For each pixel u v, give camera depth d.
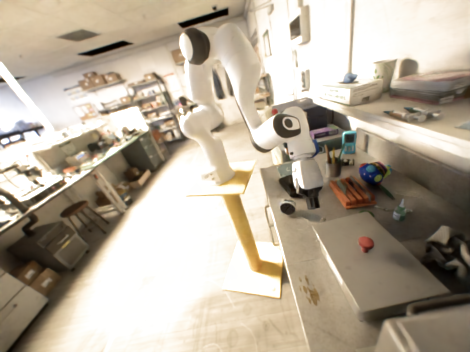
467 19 0.477
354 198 0.679
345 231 0.493
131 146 3.617
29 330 1.499
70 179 2.167
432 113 0.426
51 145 2.252
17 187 1.954
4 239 1.863
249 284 1.373
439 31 0.545
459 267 0.412
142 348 1.198
